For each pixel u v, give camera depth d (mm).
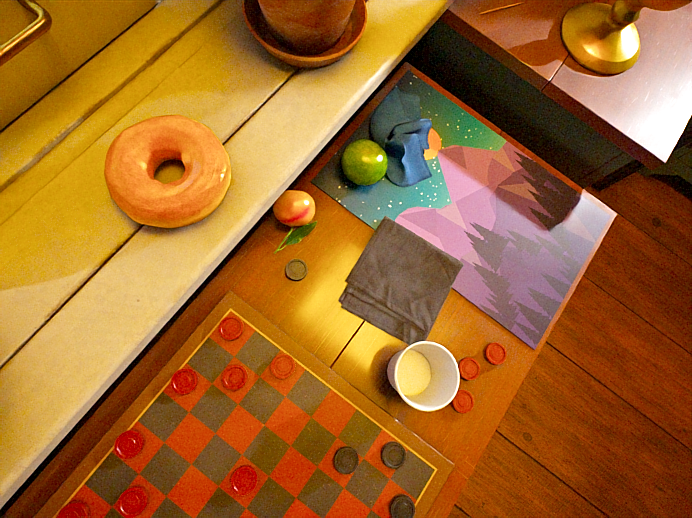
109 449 409
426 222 529
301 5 307
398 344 487
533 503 1145
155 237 321
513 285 523
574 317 1303
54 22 305
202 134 310
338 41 380
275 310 478
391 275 503
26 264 303
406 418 467
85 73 348
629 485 1193
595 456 1201
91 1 318
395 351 485
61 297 301
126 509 392
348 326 485
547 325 515
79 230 315
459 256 523
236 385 433
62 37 317
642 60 545
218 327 444
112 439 411
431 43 608
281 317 477
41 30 271
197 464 415
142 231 321
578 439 1207
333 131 378
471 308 511
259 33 365
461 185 549
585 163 608
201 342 445
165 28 369
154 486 406
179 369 429
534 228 547
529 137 636
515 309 515
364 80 383
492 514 1125
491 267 525
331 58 359
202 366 439
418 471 441
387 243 511
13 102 317
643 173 1466
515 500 1141
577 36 522
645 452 1224
